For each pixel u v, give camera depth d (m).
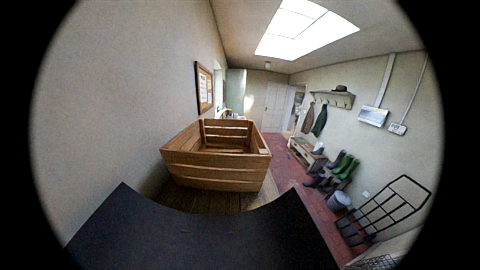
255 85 3.053
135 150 0.175
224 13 0.607
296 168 1.890
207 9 0.457
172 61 0.279
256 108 3.434
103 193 0.090
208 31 0.579
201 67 0.533
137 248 0.072
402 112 0.394
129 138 0.159
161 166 0.268
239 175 0.235
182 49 0.321
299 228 0.093
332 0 0.272
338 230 0.694
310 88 1.971
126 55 0.119
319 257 0.054
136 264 0.055
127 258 0.053
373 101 0.704
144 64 0.171
